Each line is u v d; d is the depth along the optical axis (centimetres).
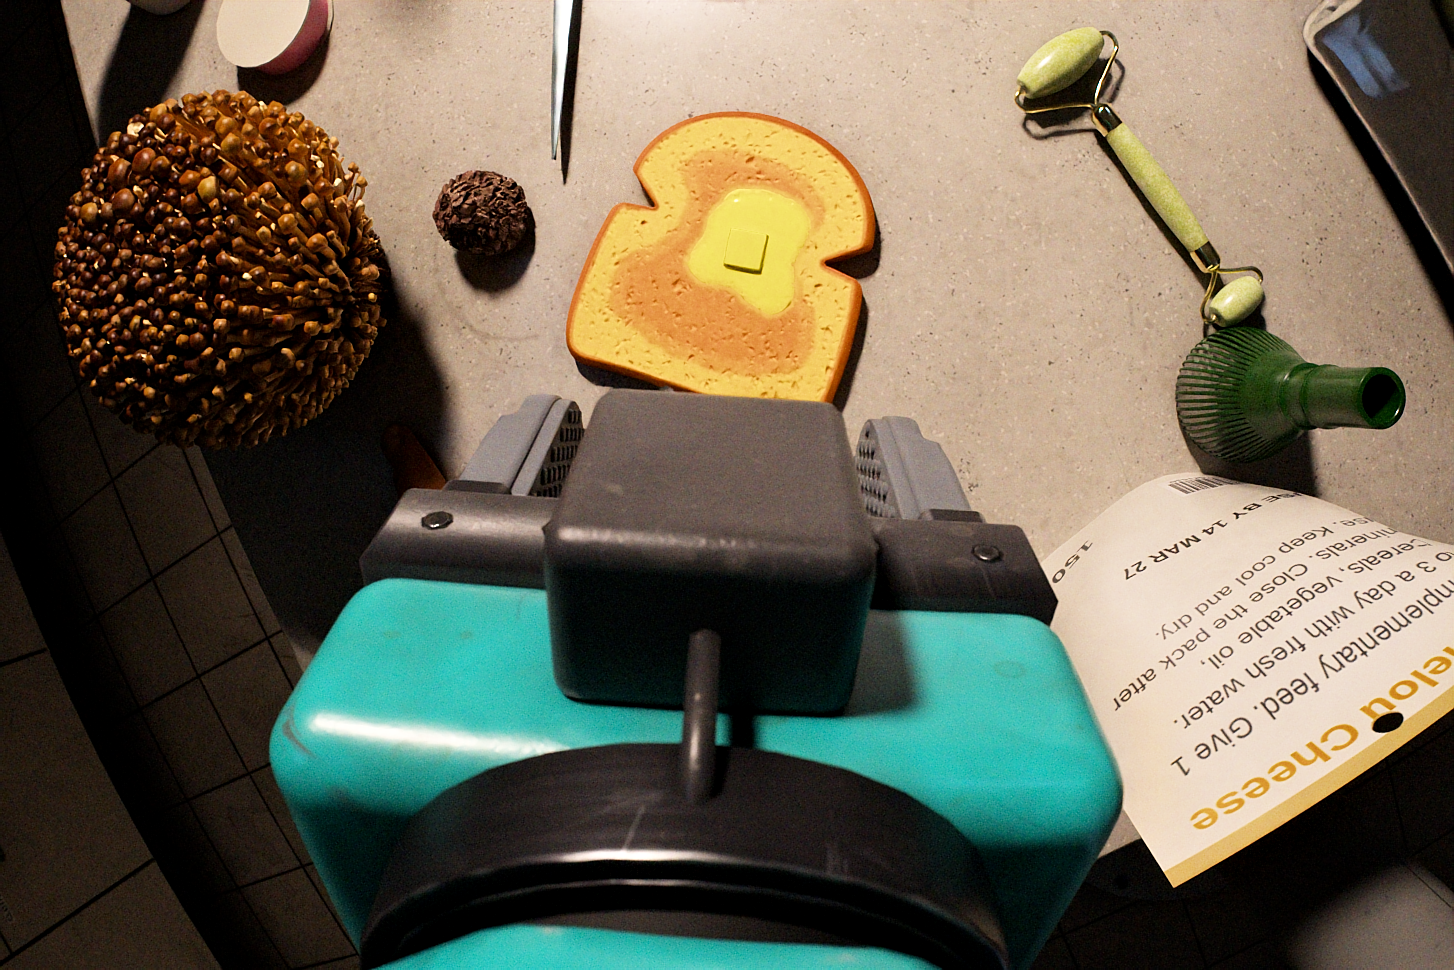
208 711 132.6
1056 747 8.0
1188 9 30.8
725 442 9.0
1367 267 30.8
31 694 116.2
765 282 33.1
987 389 33.6
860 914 6.2
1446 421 30.9
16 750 108.5
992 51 32.1
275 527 38.4
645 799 6.3
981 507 34.0
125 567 132.3
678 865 5.8
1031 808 7.6
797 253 32.9
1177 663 21.7
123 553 132.0
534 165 35.0
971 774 7.7
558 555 7.3
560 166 34.9
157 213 24.1
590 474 8.2
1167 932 114.6
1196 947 114.2
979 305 33.3
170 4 35.5
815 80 33.2
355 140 36.0
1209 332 32.1
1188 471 32.8
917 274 33.5
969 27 32.1
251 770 132.5
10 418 133.7
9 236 130.3
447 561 10.2
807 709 8.2
